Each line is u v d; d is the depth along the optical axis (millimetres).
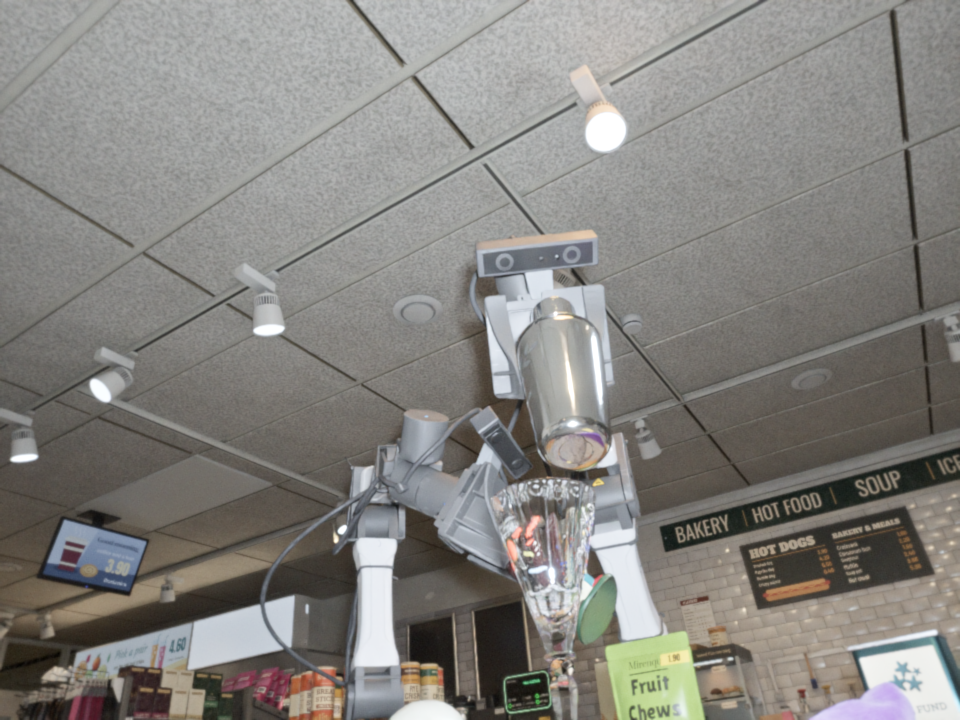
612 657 762
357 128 2015
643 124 2086
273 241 2387
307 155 2083
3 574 5238
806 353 3356
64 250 2341
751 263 2711
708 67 1932
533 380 530
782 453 4410
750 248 2632
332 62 1831
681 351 3236
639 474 4507
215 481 4049
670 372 3397
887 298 2997
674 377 3443
